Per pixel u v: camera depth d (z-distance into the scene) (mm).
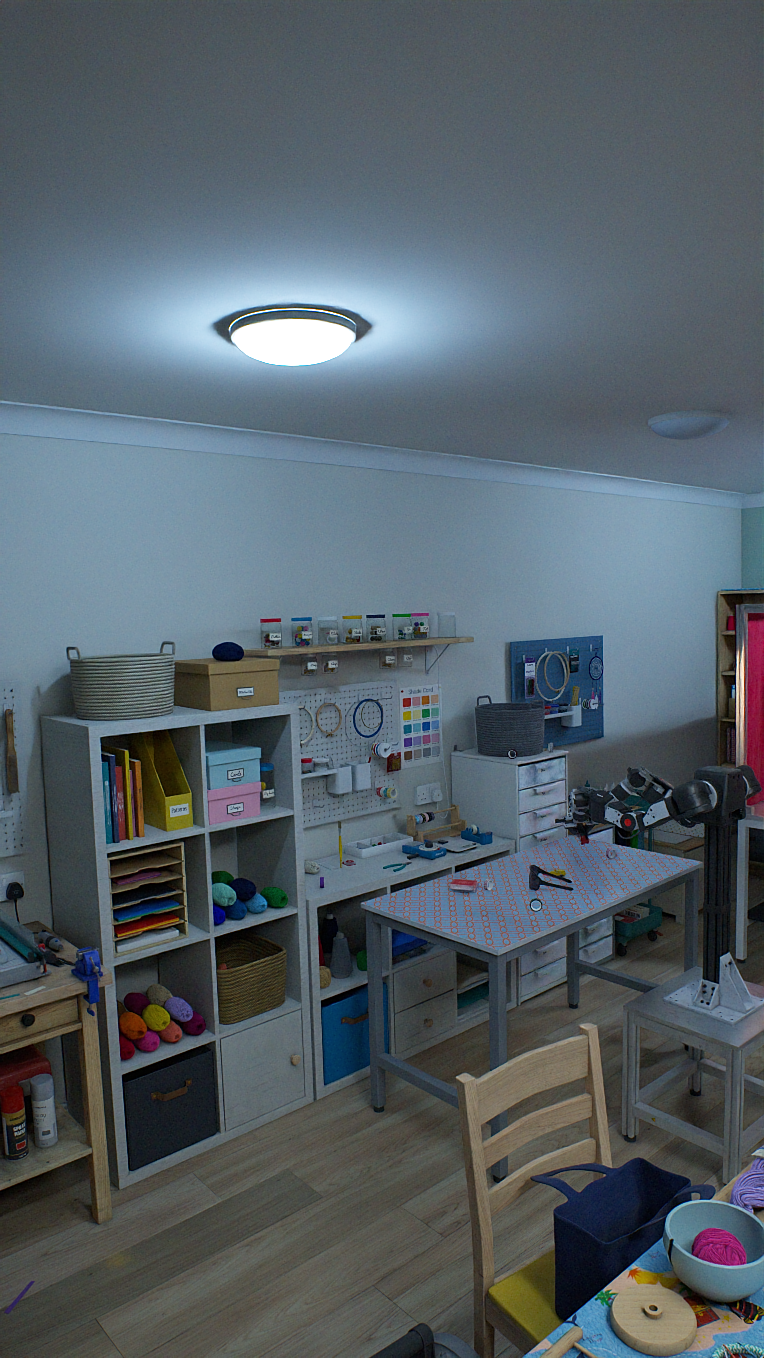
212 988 2923
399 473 3900
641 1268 1346
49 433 2887
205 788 2873
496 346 2315
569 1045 1894
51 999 2389
